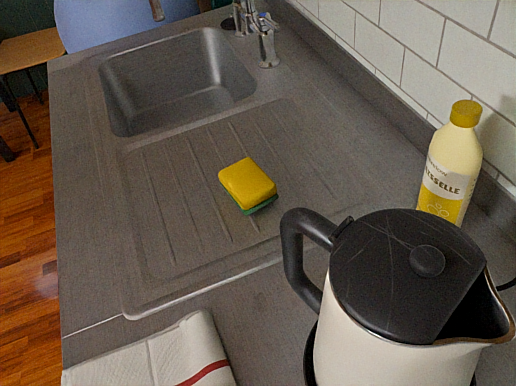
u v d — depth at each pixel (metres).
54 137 0.888
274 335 0.532
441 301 0.300
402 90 0.708
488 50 0.507
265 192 0.661
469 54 0.538
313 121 0.806
